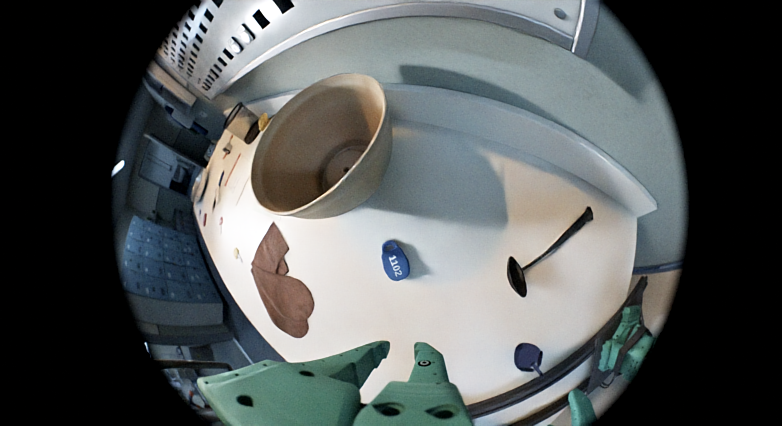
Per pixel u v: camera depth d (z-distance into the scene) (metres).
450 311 0.170
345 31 0.127
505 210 0.184
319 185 0.236
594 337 0.092
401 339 0.172
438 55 0.135
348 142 0.242
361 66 0.181
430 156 0.222
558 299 0.139
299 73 0.212
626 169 0.094
